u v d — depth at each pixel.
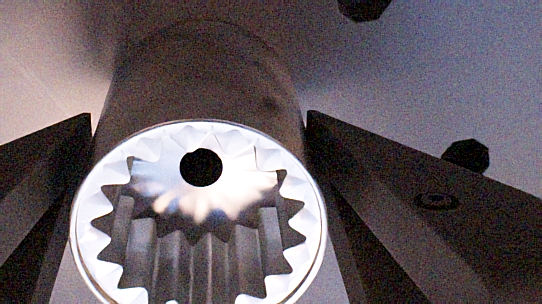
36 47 0.152
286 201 0.122
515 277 0.071
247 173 0.136
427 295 0.085
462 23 0.156
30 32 0.151
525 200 0.091
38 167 0.107
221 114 0.111
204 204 0.138
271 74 0.138
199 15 0.152
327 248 0.173
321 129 0.132
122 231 0.126
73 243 0.115
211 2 0.151
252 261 0.131
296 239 0.120
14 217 0.097
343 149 0.118
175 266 0.129
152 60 0.136
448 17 0.155
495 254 0.076
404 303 0.109
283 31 0.154
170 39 0.143
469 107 0.163
